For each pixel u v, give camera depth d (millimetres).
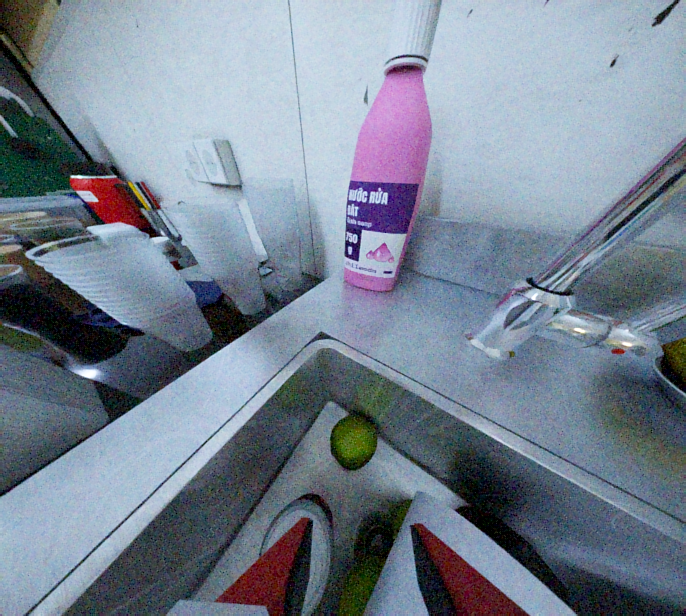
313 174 327
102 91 546
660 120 139
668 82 130
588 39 136
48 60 615
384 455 257
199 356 288
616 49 133
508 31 151
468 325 200
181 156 521
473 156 205
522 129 176
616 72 138
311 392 225
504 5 146
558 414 134
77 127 844
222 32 271
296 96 267
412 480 237
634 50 130
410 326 206
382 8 179
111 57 435
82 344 302
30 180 663
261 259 525
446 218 244
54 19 468
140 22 336
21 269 404
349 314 221
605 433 125
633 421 131
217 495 136
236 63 286
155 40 341
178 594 150
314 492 226
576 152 168
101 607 87
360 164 172
